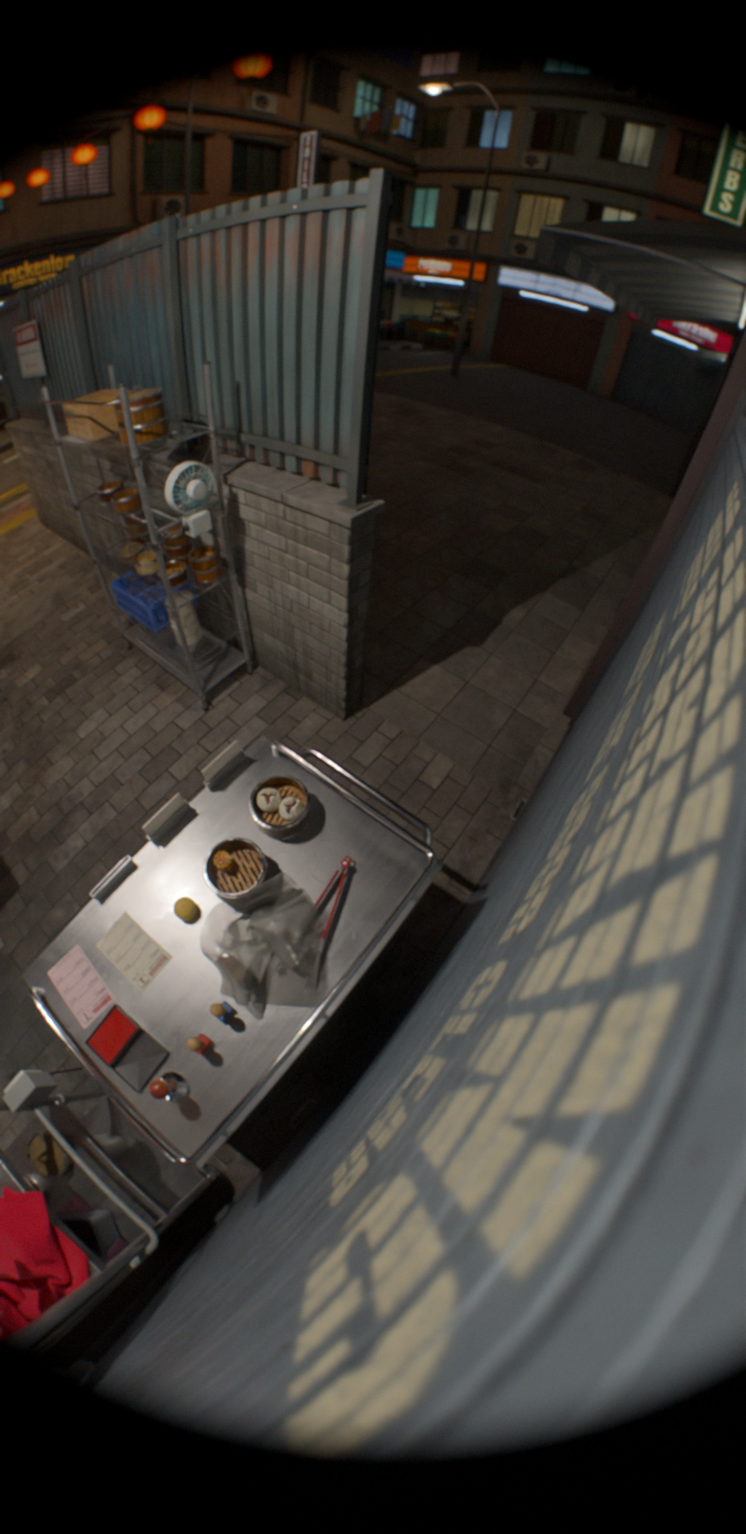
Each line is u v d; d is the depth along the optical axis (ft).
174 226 2.715
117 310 4.119
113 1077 2.062
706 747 0.793
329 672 6.715
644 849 0.838
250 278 3.111
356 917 2.894
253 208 2.407
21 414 7.810
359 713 7.533
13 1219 1.123
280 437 4.621
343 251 2.572
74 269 3.577
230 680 7.687
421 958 5.403
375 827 3.284
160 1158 3.157
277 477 4.934
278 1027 2.430
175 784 6.434
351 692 7.030
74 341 4.978
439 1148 0.691
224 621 7.610
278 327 3.497
